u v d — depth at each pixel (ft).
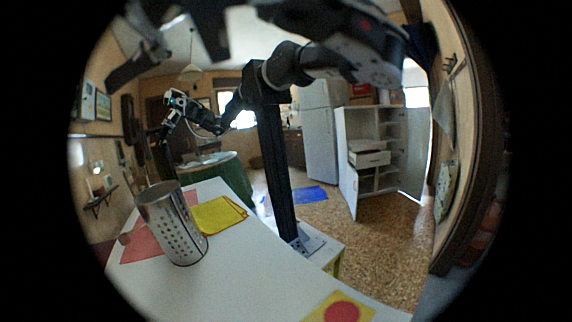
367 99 6.324
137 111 5.578
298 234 1.809
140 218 1.153
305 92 6.653
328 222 4.334
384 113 5.604
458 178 1.663
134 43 2.618
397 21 3.614
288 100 1.349
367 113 5.110
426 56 2.490
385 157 3.976
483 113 0.701
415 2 1.699
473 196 0.933
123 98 3.370
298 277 0.658
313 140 7.065
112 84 0.230
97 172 1.466
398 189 5.075
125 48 2.453
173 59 5.604
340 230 3.849
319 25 0.337
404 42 0.388
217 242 0.987
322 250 1.746
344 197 5.651
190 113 1.629
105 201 1.647
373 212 4.273
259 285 0.610
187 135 8.619
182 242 0.678
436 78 3.436
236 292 0.547
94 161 1.489
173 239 0.633
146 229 0.977
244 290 0.567
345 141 4.879
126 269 0.390
